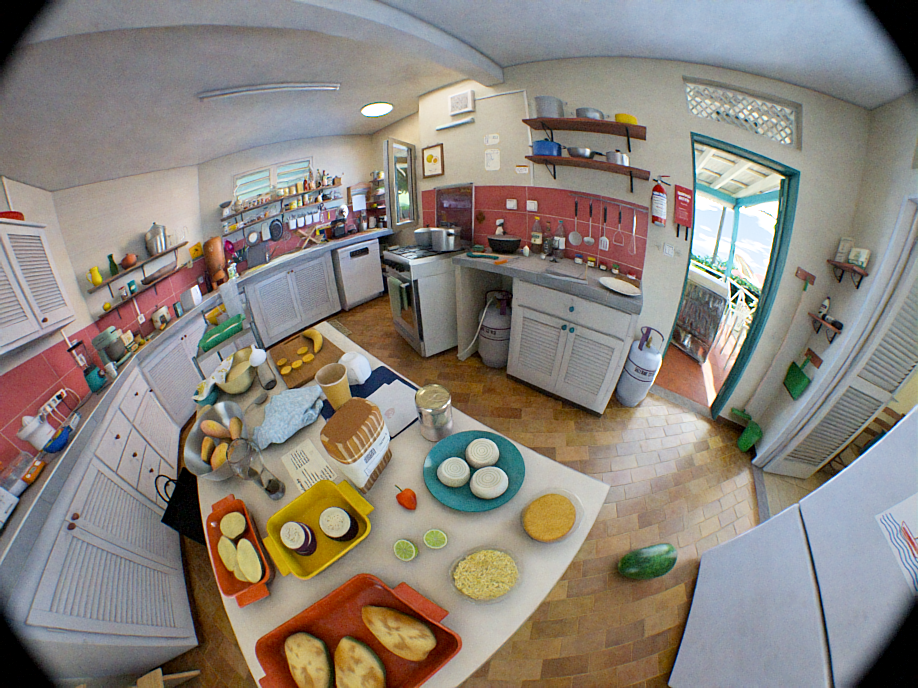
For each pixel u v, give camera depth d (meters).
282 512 0.286
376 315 2.929
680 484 0.783
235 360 0.683
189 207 1.112
